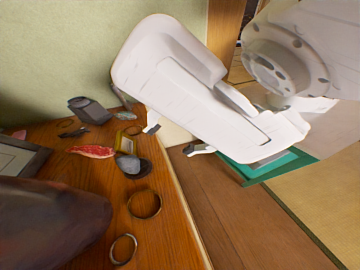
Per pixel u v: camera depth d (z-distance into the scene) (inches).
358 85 2.03
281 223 20.82
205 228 21.26
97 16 11.05
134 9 11.32
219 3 12.59
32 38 11.07
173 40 2.84
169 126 28.00
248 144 5.13
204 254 15.77
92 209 6.10
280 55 2.69
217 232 20.71
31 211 3.79
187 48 2.86
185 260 6.10
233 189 25.68
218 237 20.22
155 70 3.60
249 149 5.33
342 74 2.08
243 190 25.35
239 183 26.49
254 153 5.46
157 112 4.93
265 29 2.57
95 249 6.73
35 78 13.59
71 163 11.51
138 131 14.22
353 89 2.18
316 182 25.24
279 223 20.85
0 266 3.04
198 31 14.15
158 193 8.69
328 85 2.68
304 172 27.02
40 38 11.20
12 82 13.32
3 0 9.10
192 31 13.99
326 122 11.87
